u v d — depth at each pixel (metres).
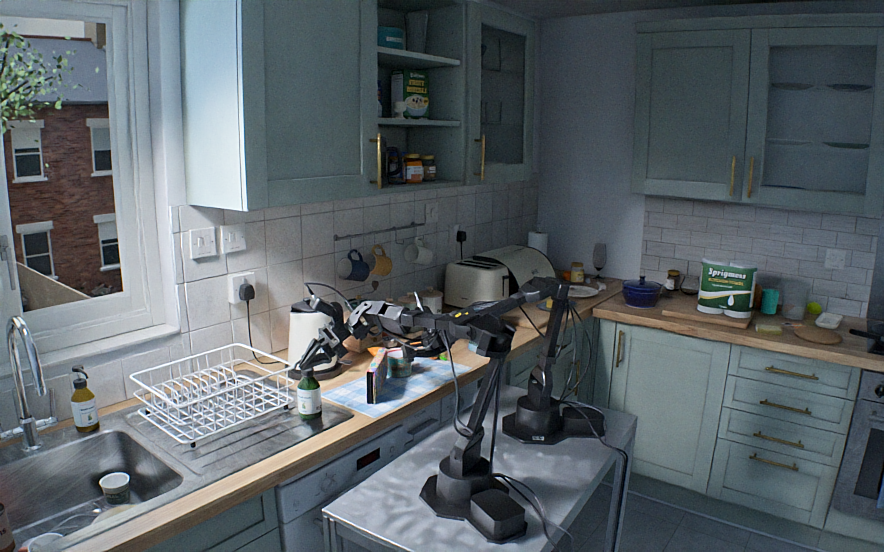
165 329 1.709
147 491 1.387
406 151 2.389
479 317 1.278
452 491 1.319
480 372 1.917
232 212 1.810
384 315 1.383
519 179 2.547
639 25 2.474
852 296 2.389
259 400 1.653
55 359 1.443
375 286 2.123
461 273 2.498
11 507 1.235
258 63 1.455
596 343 2.633
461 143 2.220
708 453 2.373
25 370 1.369
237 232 1.822
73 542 0.988
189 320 1.742
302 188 1.632
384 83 2.233
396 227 2.371
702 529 2.393
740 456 2.286
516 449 1.599
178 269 1.691
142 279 1.701
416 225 2.458
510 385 2.178
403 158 2.081
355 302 2.121
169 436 1.426
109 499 1.370
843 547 2.105
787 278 2.563
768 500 2.231
